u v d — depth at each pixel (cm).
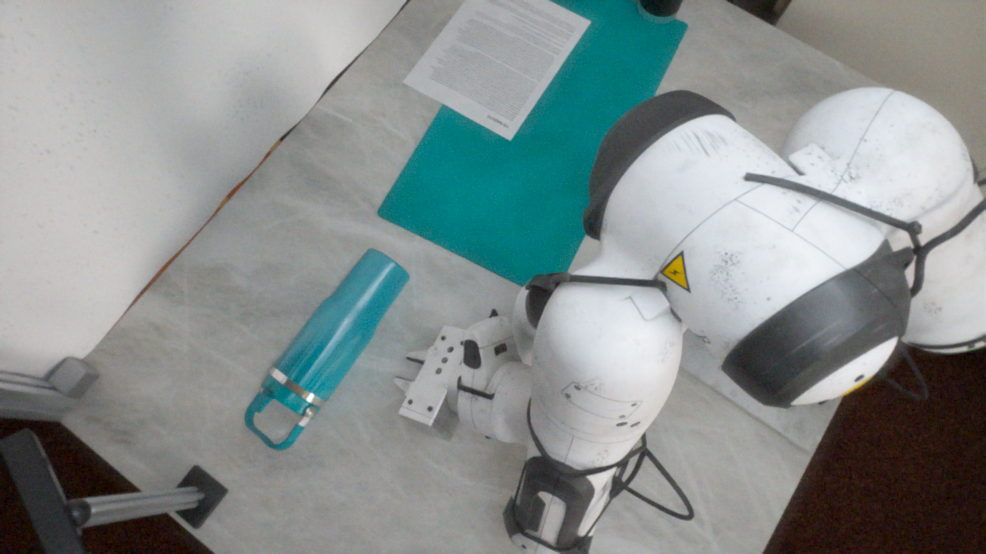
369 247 94.4
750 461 85.2
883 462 158.8
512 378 64.1
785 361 31.4
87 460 157.3
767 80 104.2
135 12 64.4
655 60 104.8
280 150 99.4
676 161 36.2
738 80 104.2
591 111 101.6
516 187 97.3
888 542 153.0
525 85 103.0
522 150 99.3
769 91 103.6
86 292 82.0
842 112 36.6
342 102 102.2
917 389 164.6
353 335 82.5
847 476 157.7
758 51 106.0
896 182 34.8
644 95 102.7
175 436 85.6
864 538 153.2
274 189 97.3
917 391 164.5
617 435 45.2
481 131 100.3
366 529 82.2
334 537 81.8
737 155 35.4
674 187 35.8
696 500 83.6
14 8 54.3
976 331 52.0
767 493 84.0
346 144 99.8
